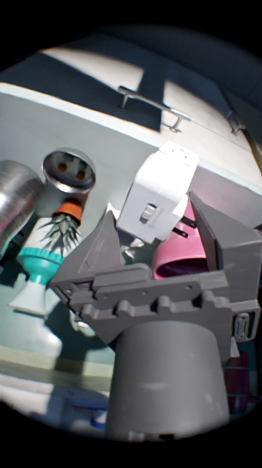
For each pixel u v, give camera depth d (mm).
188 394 66
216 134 402
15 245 477
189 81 597
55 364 442
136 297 93
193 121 394
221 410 65
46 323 483
